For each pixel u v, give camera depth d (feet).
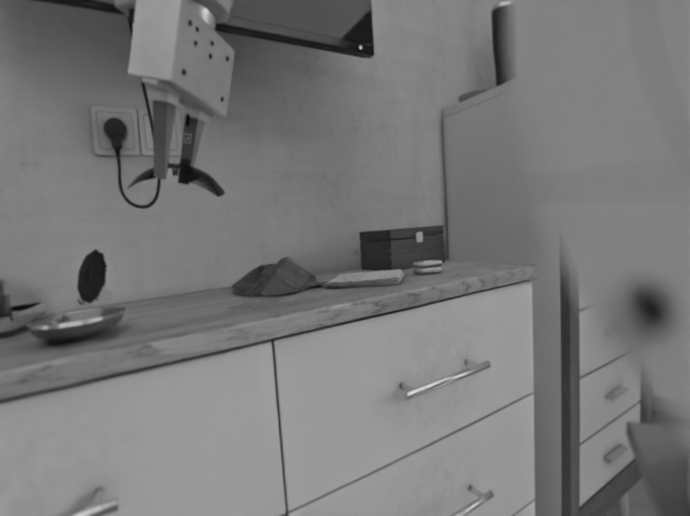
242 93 2.990
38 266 2.367
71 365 1.302
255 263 3.096
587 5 0.206
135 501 1.454
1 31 2.224
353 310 1.894
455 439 2.367
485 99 3.548
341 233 3.502
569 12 0.214
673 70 0.178
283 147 3.183
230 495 1.646
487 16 4.425
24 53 2.288
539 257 3.220
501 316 2.554
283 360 1.752
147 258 2.687
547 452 3.312
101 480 1.393
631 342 0.224
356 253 3.594
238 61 2.964
